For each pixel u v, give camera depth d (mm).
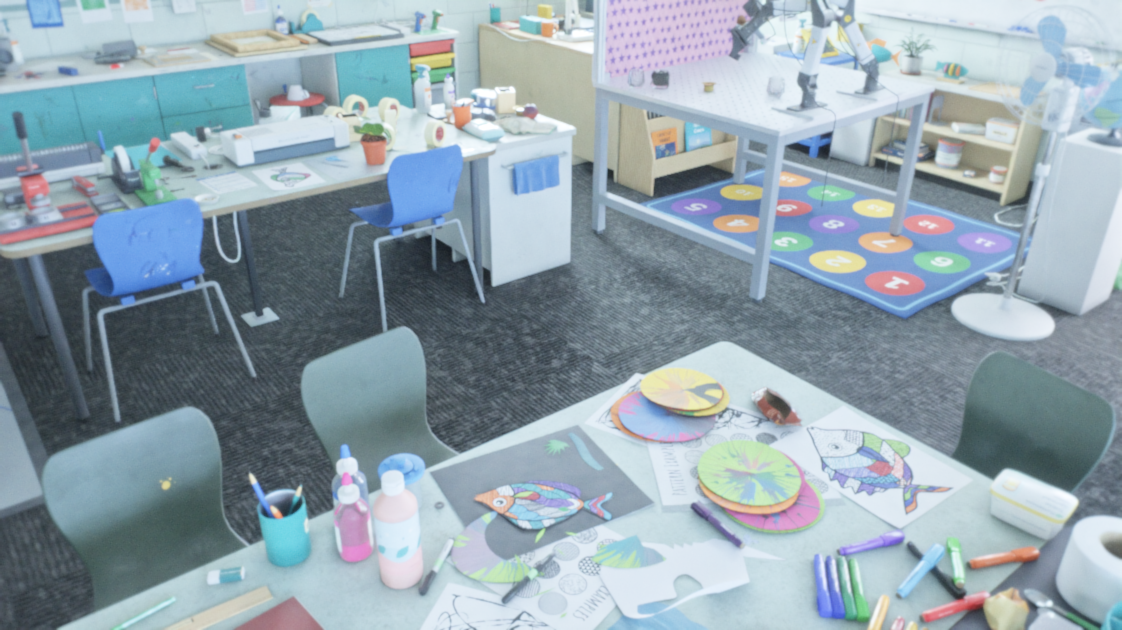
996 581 1485
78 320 3618
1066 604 1441
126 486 1748
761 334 3570
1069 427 1921
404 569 1434
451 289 3914
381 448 2126
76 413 2955
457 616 1404
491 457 1776
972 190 5109
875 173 5439
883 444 1830
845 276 4059
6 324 3581
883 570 1506
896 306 3787
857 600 1421
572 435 1847
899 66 5490
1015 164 4850
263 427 2953
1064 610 1429
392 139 3488
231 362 3330
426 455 2180
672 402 1933
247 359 3188
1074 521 2571
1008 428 2037
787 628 1390
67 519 1680
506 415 3032
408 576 1445
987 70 5061
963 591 1441
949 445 2901
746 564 1515
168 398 3105
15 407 3041
